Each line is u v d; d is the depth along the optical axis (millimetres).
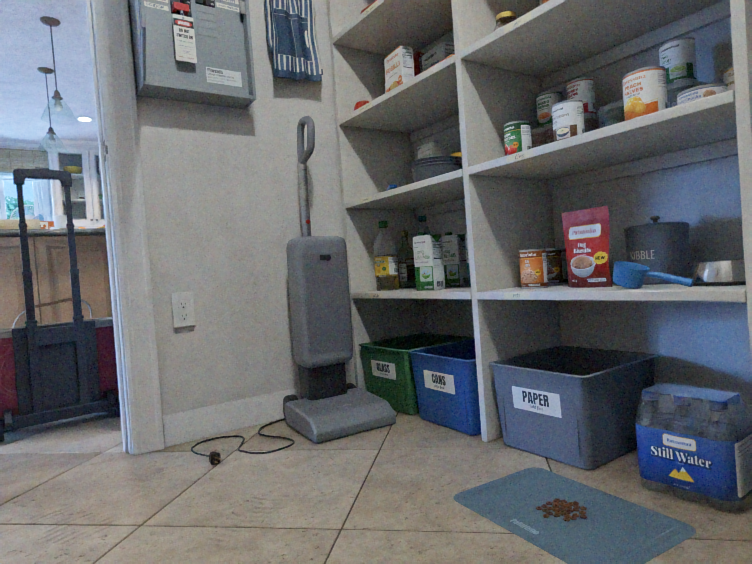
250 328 1858
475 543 966
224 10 1757
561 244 1677
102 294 3224
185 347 1729
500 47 1414
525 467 1300
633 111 1128
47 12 3526
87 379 2038
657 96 1105
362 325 2080
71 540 1099
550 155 1287
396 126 2118
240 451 1570
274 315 1911
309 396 1804
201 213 1771
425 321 2267
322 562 941
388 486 1245
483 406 1495
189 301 1723
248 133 1874
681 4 1250
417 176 1701
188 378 1732
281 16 1877
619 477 1206
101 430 1935
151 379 1647
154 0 1631
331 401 1783
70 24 3701
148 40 1617
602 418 1272
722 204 1291
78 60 4280
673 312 1405
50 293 3071
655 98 1105
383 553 955
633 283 1145
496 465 1325
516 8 1617
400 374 1841
